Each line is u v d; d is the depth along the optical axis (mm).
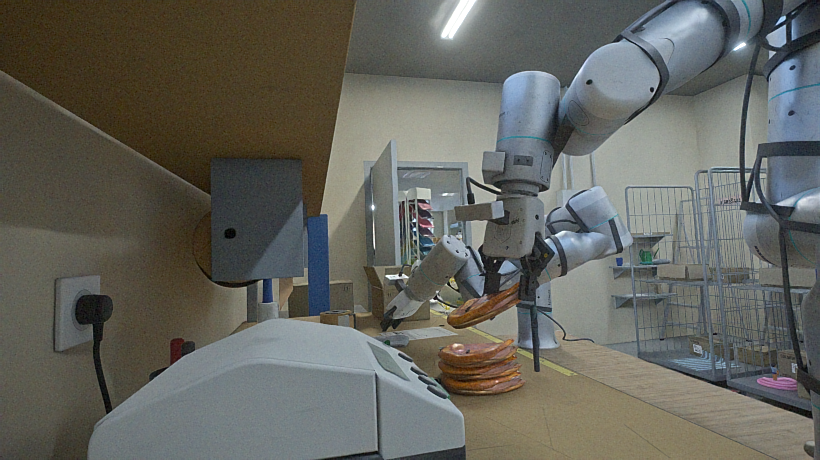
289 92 421
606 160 4811
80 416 499
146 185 716
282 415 281
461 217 650
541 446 506
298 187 704
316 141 604
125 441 257
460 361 704
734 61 4238
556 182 4623
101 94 407
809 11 595
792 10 598
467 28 3399
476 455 491
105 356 562
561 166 4656
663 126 5056
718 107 4884
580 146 662
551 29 3468
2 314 378
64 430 467
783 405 2728
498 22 3328
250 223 681
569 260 1037
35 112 430
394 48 3680
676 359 3342
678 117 5125
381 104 4195
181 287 892
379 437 296
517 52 3850
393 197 3092
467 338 1148
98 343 494
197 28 299
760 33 561
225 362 296
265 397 279
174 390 268
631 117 560
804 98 582
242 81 391
